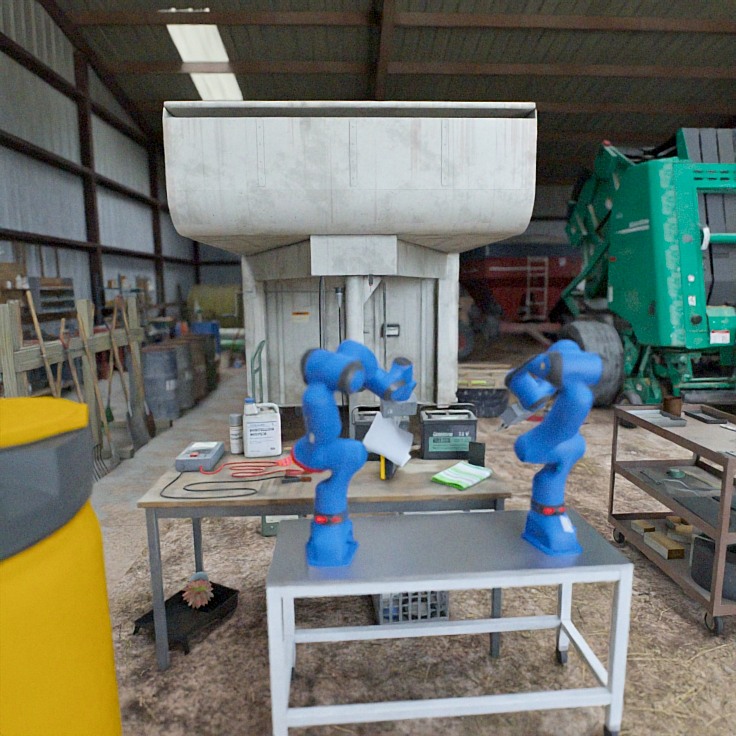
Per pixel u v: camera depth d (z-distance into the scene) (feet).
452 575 5.598
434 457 8.535
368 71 37.534
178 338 26.684
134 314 19.764
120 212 39.875
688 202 18.701
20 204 27.401
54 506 4.301
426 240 12.266
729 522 8.247
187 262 56.221
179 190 9.658
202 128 9.519
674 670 7.289
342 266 10.764
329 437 5.669
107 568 10.144
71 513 4.556
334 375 5.362
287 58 36.885
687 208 18.680
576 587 9.369
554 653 7.685
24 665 4.056
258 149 9.603
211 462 8.134
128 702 6.828
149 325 40.100
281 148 9.631
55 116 30.824
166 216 50.055
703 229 19.120
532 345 46.971
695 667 7.336
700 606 8.740
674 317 18.518
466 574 5.607
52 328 30.303
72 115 32.784
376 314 17.294
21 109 27.522
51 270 30.277
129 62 36.735
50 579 4.281
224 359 35.475
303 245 12.089
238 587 9.491
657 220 19.011
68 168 32.190
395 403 7.070
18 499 4.073
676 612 8.594
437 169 9.807
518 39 35.258
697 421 10.027
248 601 9.062
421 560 5.885
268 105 9.581
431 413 8.748
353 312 11.185
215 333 36.659
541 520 6.177
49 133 30.204
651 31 33.298
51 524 4.300
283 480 7.576
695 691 6.897
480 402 21.399
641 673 7.247
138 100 41.675
